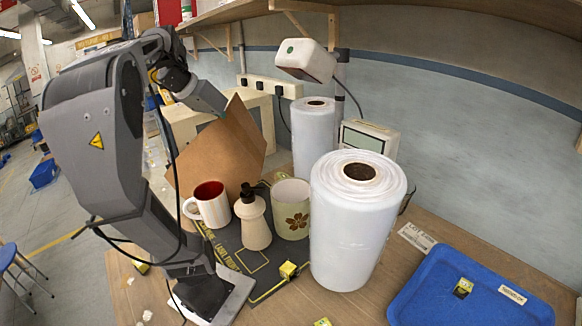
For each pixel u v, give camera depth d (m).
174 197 0.742
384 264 0.455
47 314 0.696
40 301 0.745
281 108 0.982
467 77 0.405
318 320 0.357
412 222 0.556
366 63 0.595
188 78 0.416
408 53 0.492
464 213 0.518
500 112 0.373
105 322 0.828
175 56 0.357
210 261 0.312
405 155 0.613
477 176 0.462
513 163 0.379
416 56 0.480
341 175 0.328
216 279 0.358
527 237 0.378
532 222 0.362
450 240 0.487
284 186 0.551
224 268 0.441
